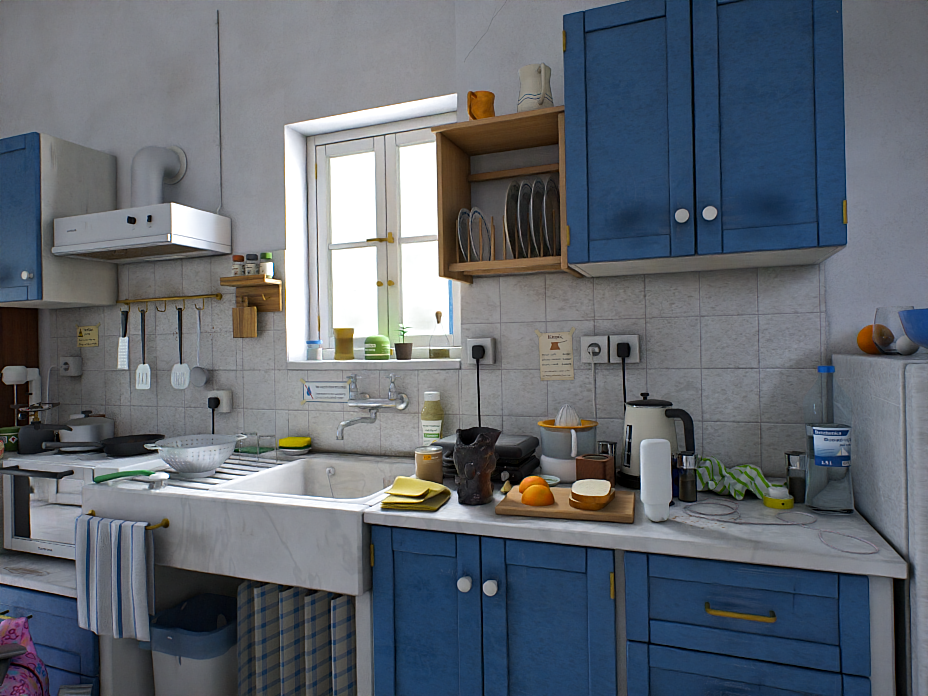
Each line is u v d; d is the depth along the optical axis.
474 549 1.270
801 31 1.293
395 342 2.169
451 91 1.941
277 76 2.192
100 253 2.237
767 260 1.467
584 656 1.193
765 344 1.602
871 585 1.027
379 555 1.354
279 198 2.191
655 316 1.705
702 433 1.660
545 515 1.263
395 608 1.348
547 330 1.819
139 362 2.435
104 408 2.509
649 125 1.408
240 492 1.551
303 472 1.976
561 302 1.803
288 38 2.174
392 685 1.343
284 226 2.183
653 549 1.124
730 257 1.400
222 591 2.099
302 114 2.153
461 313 1.921
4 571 1.869
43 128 2.655
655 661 1.136
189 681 1.708
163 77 2.395
